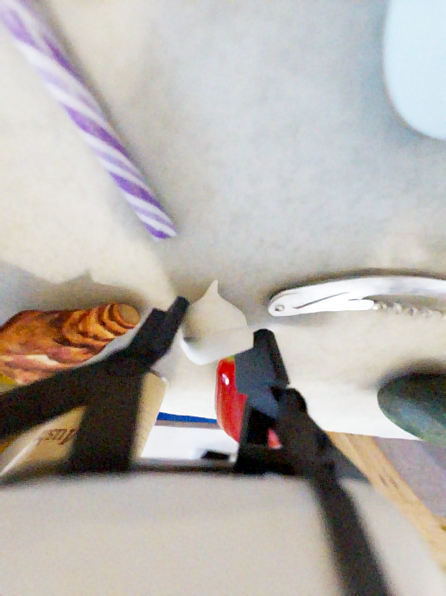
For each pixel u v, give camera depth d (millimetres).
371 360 131
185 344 79
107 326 89
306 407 65
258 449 57
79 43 52
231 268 93
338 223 77
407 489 1199
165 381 160
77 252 92
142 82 56
